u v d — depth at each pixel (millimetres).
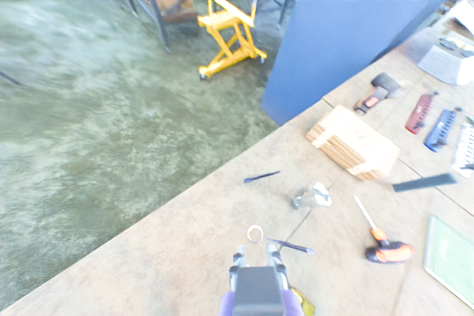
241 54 1771
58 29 1457
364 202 337
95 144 1050
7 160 912
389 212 339
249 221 269
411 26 762
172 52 1651
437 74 745
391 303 257
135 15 1771
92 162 994
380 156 329
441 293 282
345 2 710
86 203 888
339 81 892
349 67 822
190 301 207
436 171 432
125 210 908
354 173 361
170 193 1001
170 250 228
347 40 771
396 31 647
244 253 189
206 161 1159
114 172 992
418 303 266
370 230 309
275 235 267
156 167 1061
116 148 1065
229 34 2084
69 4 1646
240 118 1435
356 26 723
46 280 728
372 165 314
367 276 268
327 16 781
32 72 1202
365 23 698
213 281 221
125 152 1065
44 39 1370
